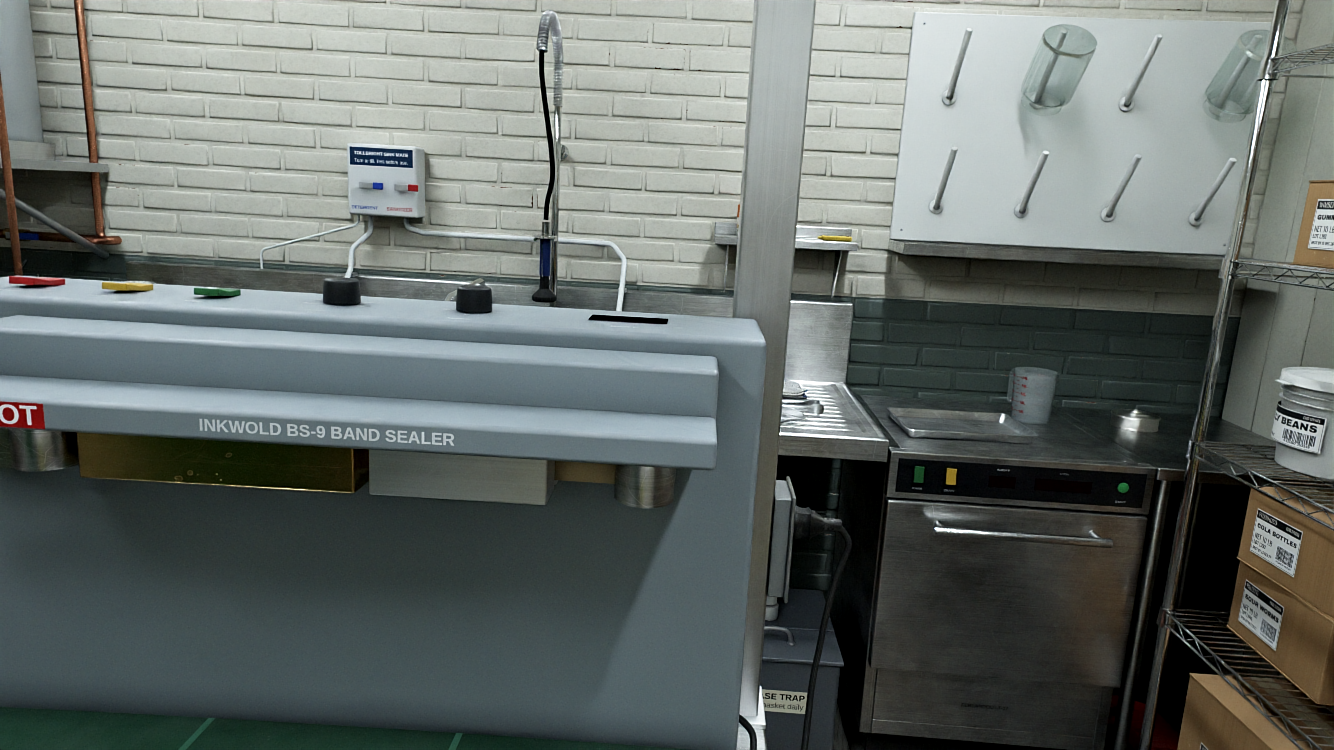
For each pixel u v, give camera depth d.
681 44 2.487
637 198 2.574
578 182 2.572
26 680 0.804
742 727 0.934
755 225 0.840
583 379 0.660
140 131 2.599
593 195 2.578
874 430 2.083
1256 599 1.870
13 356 0.676
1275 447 1.954
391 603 0.774
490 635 0.776
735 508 0.743
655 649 0.772
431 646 0.781
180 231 2.657
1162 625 2.030
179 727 0.771
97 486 0.763
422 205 2.568
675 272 2.613
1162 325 2.583
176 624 0.787
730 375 0.720
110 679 0.800
